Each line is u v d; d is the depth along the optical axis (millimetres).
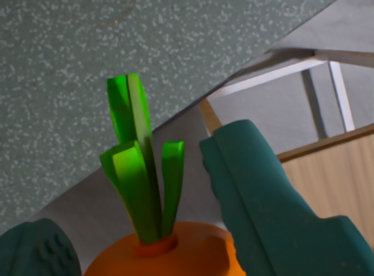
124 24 381
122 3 377
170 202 81
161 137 1325
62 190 413
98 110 397
